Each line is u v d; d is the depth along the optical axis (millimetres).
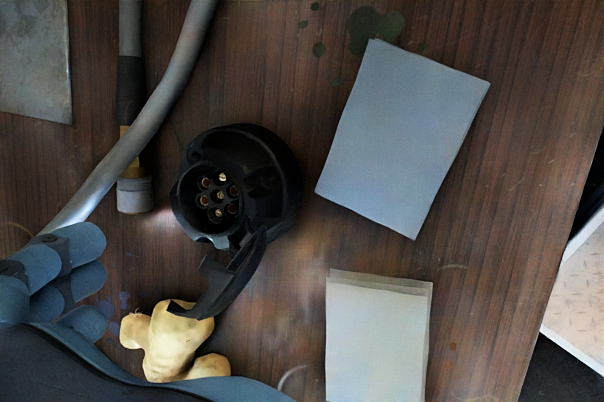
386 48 227
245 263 199
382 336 266
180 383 74
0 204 398
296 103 272
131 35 289
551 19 213
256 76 277
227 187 261
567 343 898
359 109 239
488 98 232
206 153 252
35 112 350
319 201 282
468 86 217
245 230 263
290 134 278
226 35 278
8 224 400
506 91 228
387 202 245
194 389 71
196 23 259
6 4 334
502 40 223
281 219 266
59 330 89
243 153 250
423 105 226
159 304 327
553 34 214
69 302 157
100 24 311
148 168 316
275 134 280
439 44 234
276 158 261
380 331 266
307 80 266
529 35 218
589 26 209
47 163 363
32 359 81
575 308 876
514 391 264
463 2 225
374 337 268
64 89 334
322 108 266
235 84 284
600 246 833
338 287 271
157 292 352
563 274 869
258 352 329
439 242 260
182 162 284
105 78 321
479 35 226
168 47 295
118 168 273
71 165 354
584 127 219
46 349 83
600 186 908
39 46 332
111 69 317
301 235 292
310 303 302
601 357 880
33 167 371
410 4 235
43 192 373
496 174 239
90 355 85
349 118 243
